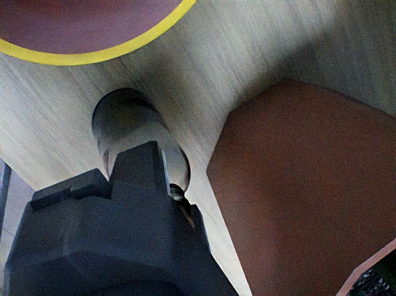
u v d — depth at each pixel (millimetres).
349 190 177
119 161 175
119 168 171
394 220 153
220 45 249
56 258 93
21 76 212
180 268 100
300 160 207
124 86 239
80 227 95
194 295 105
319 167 197
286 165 209
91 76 228
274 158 218
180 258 103
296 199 189
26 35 119
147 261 95
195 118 270
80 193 103
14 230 1249
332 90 289
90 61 120
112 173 170
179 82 252
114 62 229
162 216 107
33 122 229
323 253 164
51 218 103
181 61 245
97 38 127
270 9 248
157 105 254
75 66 222
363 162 185
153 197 111
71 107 233
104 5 151
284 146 222
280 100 259
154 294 96
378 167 178
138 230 100
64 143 243
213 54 250
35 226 103
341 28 275
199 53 246
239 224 235
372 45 295
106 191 106
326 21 268
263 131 241
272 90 272
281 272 188
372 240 151
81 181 104
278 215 200
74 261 94
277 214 201
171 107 259
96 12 147
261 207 216
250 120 257
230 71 261
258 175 225
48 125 233
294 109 244
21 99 219
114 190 108
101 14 144
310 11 259
